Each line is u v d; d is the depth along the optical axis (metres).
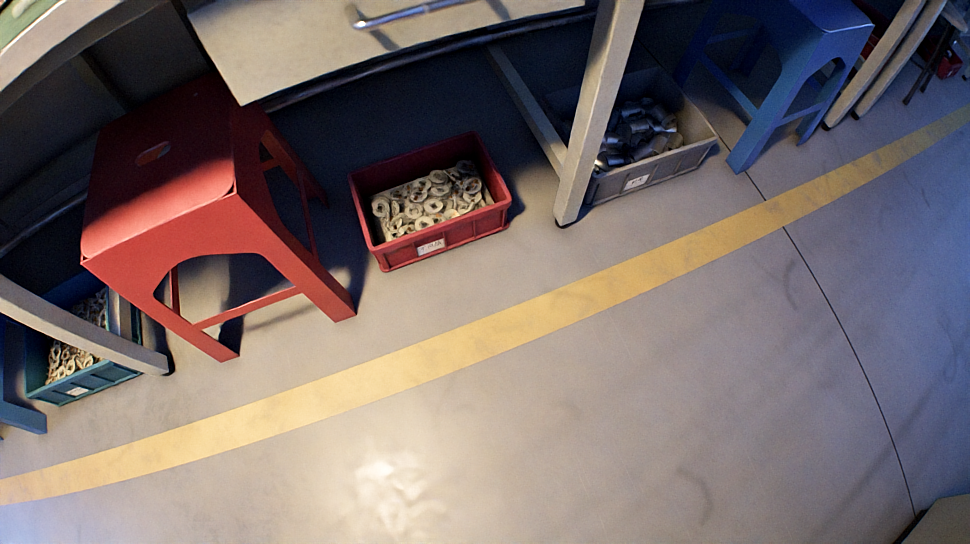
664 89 1.055
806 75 0.760
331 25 0.337
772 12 0.740
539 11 0.406
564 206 0.885
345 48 0.363
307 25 0.327
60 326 0.528
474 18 0.388
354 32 0.352
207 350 0.793
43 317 0.491
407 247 0.890
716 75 0.970
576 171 0.770
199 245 0.550
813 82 0.968
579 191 0.843
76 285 0.835
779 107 0.835
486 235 0.965
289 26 0.320
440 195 0.947
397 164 0.945
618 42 0.515
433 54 0.949
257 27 0.307
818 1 0.701
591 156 0.743
